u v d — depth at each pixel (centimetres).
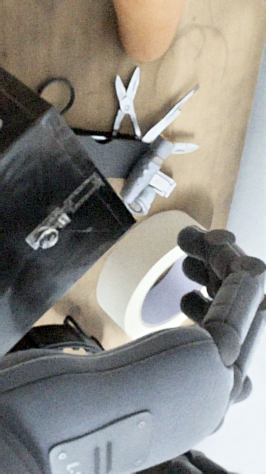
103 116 36.8
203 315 29.7
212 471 28.3
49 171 21.3
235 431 72.4
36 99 20.1
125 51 34.6
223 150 48.0
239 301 23.0
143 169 38.4
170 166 44.6
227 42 40.1
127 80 36.2
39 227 22.6
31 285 24.5
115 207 25.1
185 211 49.7
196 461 29.1
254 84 45.3
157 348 20.1
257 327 25.3
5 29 28.2
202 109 42.9
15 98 20.5
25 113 19.9
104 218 25.0
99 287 47.2
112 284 45.8
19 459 16.5
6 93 20.9
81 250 25.3
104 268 46.4
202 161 46.9
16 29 28.7
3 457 16.2
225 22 38.7
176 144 41.8
